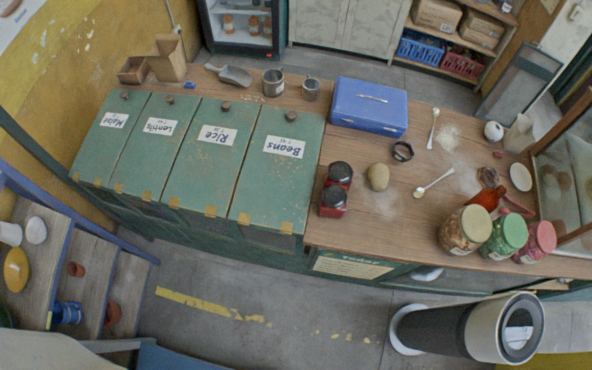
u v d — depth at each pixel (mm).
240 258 1507
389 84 2272
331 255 990
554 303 1575
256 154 931
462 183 935
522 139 912
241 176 899
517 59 1477
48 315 707
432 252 839
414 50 2167
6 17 541
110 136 946
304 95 1020
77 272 1043
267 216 853
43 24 752
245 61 2319
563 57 1305
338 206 785
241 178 897
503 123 2077
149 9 1477
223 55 2348
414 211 889
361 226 866
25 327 649
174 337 1489
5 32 568
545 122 2275
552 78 1471
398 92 971
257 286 1642
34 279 728
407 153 970
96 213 1477
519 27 1541
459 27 1955
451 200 908
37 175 963
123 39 1349
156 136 948
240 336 1521
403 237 856
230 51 2274
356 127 980
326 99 1045
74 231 1185
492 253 767
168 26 1766
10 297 681
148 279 1525
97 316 1038
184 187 879
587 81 1848
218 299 1600
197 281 1634
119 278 1471
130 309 1406
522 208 879
